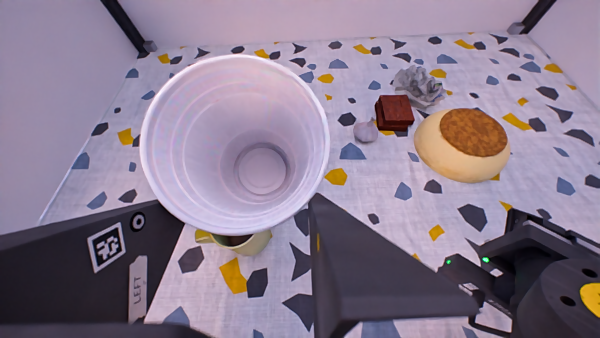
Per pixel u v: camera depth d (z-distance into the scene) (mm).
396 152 506
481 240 403
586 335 119
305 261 397
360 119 561
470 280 267
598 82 548
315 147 125
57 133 495
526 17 691
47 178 473
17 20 432
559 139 507
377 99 594
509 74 624
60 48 507
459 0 651
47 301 54
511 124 534
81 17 558
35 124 456
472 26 718
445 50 691
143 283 86
